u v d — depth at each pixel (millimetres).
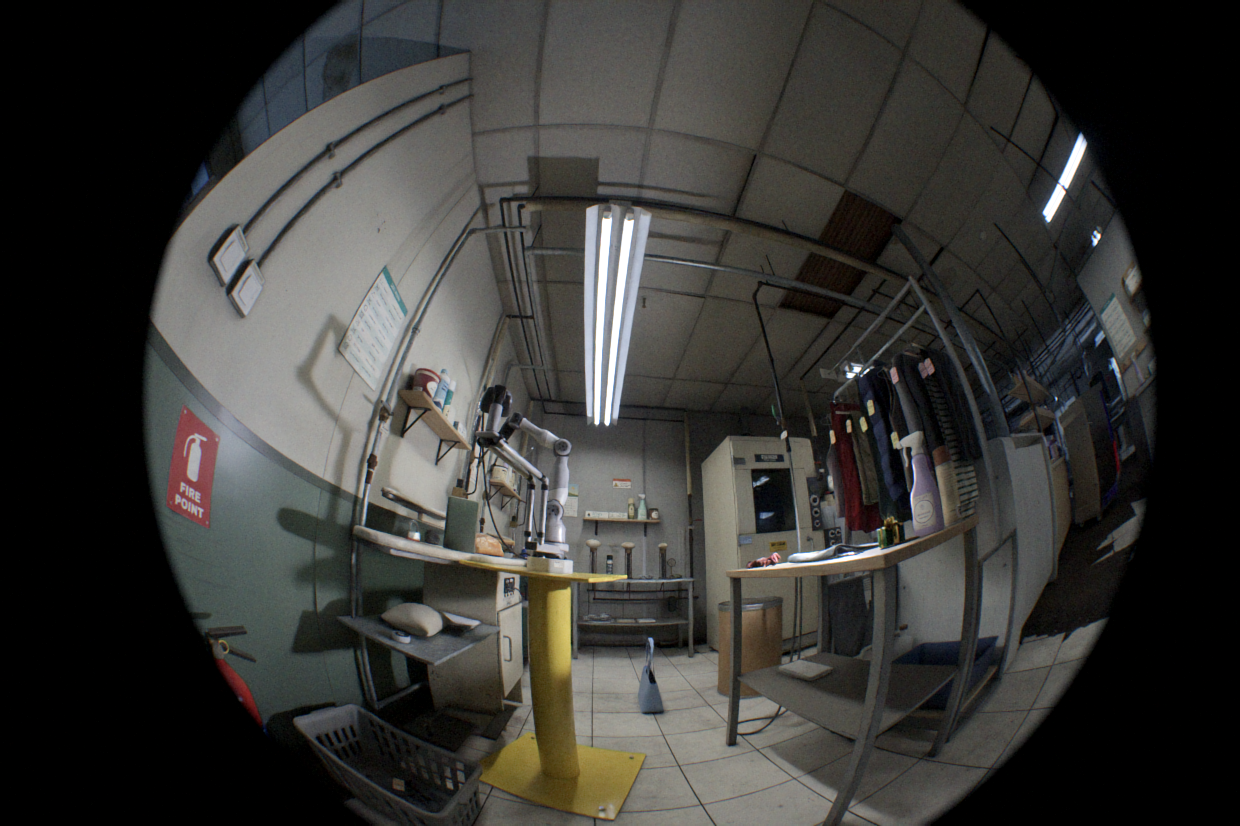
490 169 1410
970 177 944
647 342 2905
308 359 550
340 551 641
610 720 1076
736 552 2389
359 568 679
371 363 906
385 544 542
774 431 4203
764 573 905
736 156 1444
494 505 2543
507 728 796
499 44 673
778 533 2450
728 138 1319
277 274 336
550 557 937
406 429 1181
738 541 2371
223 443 181
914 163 1106
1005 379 3245
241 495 227
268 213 207
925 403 958
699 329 2790
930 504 577
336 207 493
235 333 214
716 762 630
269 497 347
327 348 640
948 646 623
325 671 284
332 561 580
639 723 1055
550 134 1279
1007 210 948
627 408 4046
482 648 942
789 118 1135
